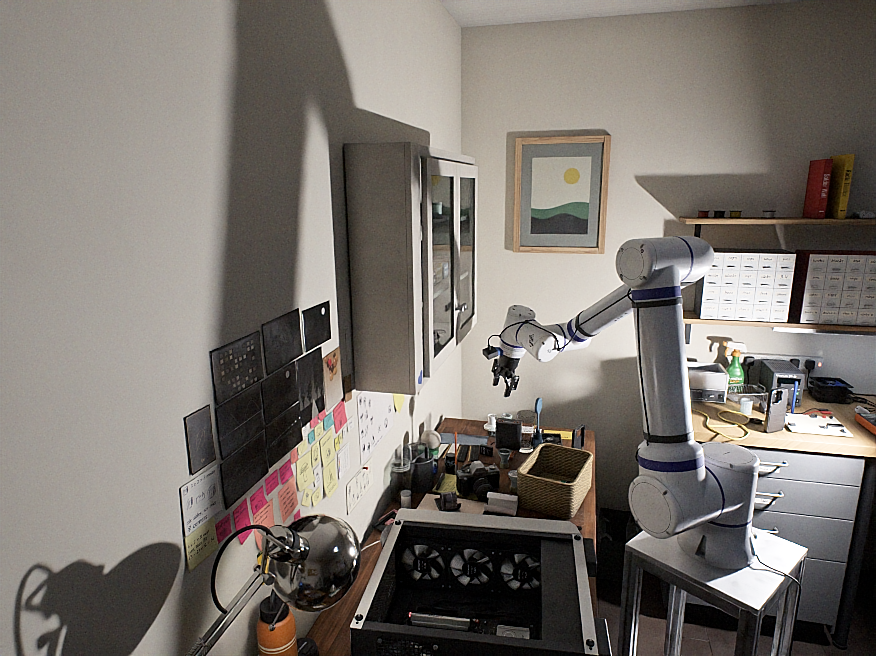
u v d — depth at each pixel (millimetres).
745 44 2325
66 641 712
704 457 1520
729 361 2610
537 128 2593
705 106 2410
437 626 1279
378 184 1417
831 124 2316
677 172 2495
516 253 2747
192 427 921
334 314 1425
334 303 1422
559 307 2757
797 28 2270
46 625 684
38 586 671
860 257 2242
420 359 1552
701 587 1471
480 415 2988
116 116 746
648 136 2490
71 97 681
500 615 1348
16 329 629
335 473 1475
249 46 1022
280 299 1170
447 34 2346
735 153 2424
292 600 879
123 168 761
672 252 1395
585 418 2853
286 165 1166
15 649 647
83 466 724
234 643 1071
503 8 2304
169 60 833
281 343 1179
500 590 1389
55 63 658
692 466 1396
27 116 629
